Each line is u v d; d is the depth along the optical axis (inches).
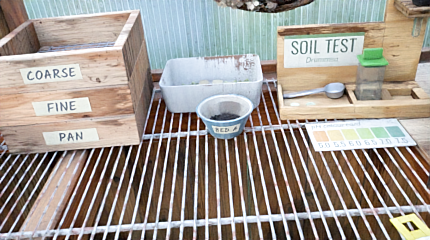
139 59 21.64
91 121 19.20
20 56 17.59
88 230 15.26
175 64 24.90
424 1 17.77
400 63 21.57
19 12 25.71
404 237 13.51
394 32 20.72
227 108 21.01
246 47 27.90
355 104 20.17
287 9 21.68
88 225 19.94
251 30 27.25
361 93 21.68
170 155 33.81
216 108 20.94
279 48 21.80
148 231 38.62
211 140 33.03
